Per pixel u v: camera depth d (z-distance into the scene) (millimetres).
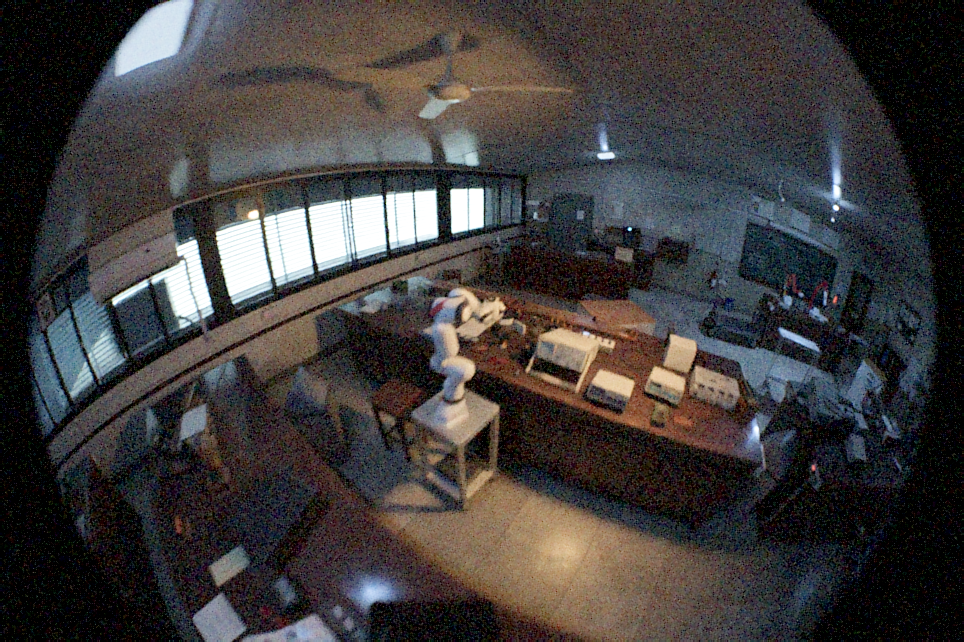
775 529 888
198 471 901
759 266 4389
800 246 3468
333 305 3578
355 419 2624
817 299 3440
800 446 1082
